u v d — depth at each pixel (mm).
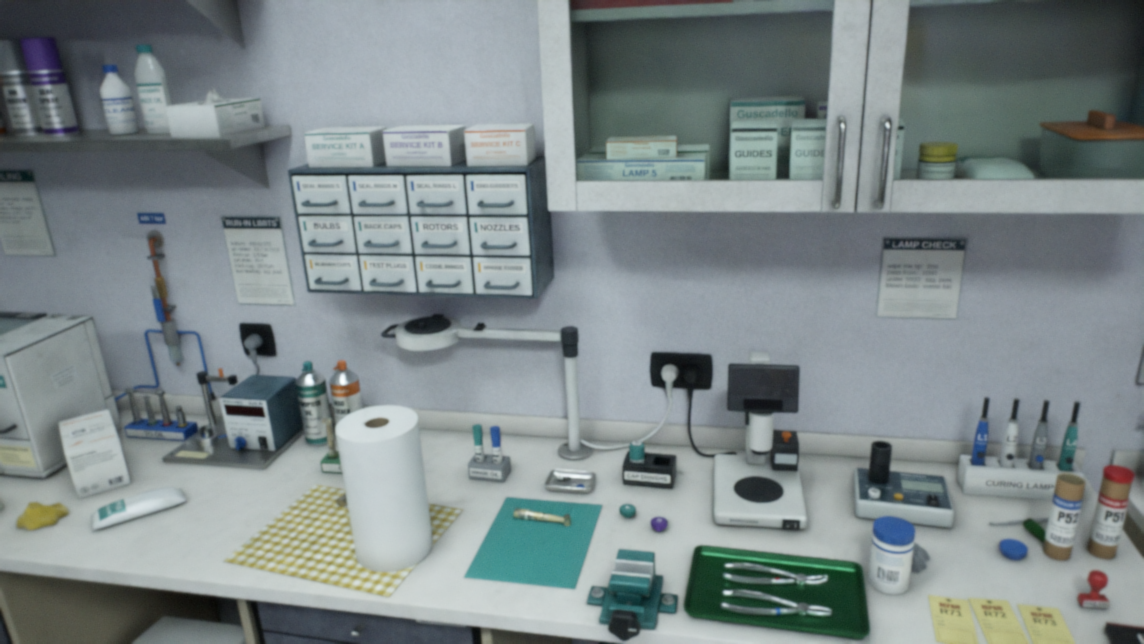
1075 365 1597
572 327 1723
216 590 1436
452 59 1642
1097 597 1269
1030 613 1270
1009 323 1595
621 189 1337
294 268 1889
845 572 1380
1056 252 1531
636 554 1354
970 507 1550
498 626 1329
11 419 1745
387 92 1694
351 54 1682
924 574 1371
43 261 2033
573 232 1717
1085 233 1509
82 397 1880
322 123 1749
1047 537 1396
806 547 1454
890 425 1720
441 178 1574
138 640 1970
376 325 1897
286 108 1754
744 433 1778
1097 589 1260
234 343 1999
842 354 1687
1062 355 1595
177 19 1735
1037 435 1542
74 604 1829
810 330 1684
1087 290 1544
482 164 1574
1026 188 1209
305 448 1885
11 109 1744
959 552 1423
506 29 1599
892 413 1710
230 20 1672
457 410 1928
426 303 1849
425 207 1602
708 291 1700
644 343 1771
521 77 1626
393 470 1372
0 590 1648
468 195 1574
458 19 1611
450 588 1387
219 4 1636
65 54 1819
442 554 1479
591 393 1841
